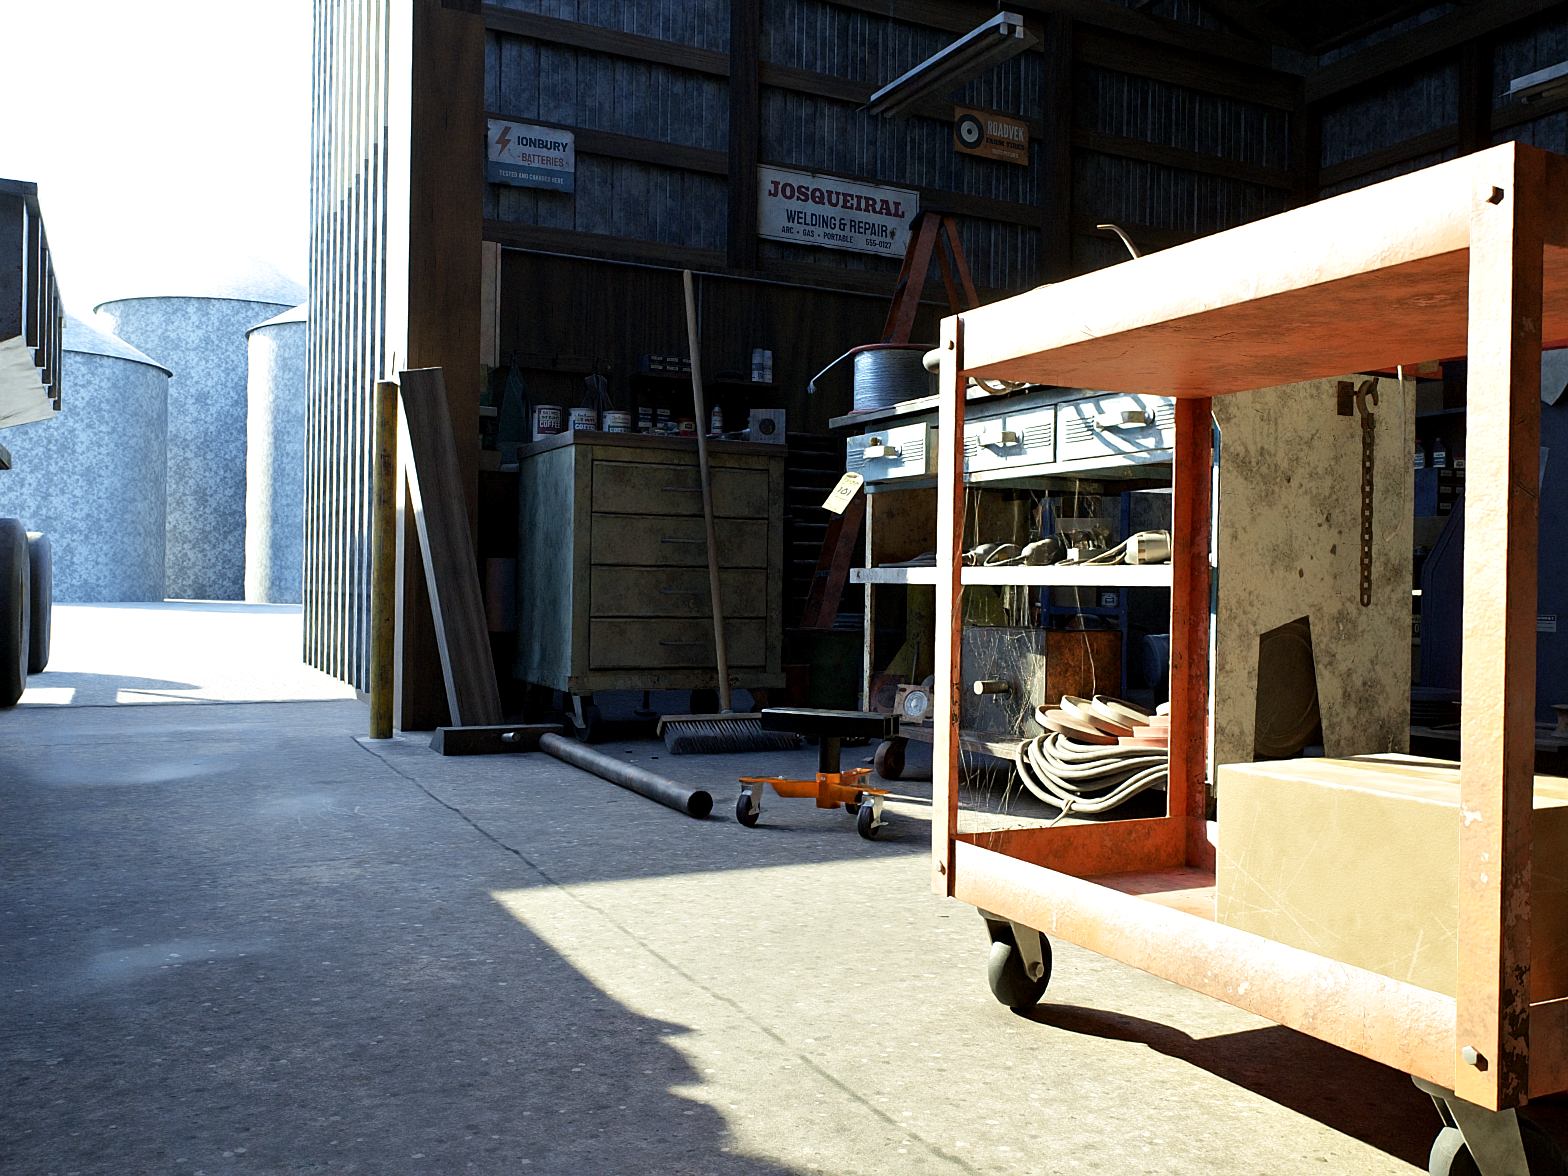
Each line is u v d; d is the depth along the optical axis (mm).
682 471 4381
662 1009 1603
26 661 5347
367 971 1738
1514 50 8981
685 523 4388
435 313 4532
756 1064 1424
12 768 3500
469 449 4587
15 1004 1582
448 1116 1272
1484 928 984
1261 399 2574
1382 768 1311
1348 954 1184
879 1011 1609
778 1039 1502
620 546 4289
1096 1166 1185
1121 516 5679
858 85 8730
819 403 8455
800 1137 1237
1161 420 2636
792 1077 1388
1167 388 1729
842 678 4794
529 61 7802
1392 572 2739
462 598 4353
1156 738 2693
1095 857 1756
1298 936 1232
